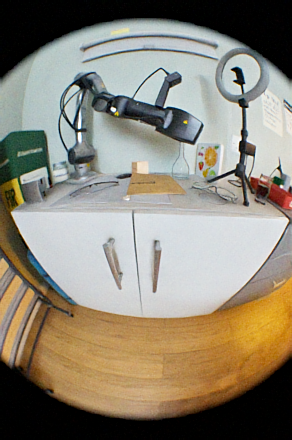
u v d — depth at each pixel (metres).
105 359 0.370
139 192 0.288
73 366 0.265
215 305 0.467
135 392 0.171
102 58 0.208
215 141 0.443
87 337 0.485
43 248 0.312
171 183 0.357
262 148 0.395
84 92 0.253
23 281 0.315
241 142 0.244
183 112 0.214
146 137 0.474
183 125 0.230
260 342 0.266
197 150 0.482
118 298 0.434
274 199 0.283
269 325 0.341
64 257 0.316
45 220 0.245
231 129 0.358
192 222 0.216
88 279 0.369
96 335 0.510
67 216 0.231
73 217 0.231
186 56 0.189
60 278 0.416
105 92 0.230
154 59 0.227
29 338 0.301
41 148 0.437
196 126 0.221
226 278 0.317
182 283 0.331
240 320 0.500
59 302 0.665
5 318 0.141
